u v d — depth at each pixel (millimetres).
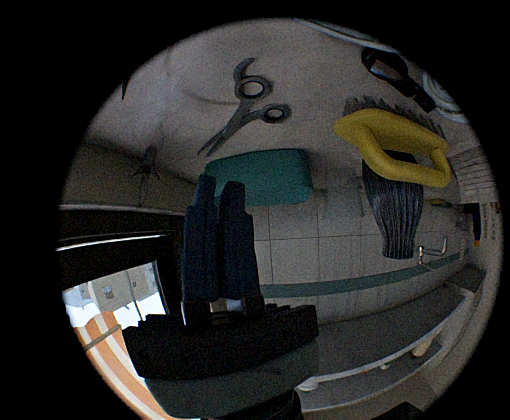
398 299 446
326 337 392
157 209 177
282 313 64
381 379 310
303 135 152
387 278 442
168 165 165
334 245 445
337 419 428
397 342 257
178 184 228
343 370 237
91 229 54
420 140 64
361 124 79
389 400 379
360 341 331
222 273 76
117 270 126
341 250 445
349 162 225
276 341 53
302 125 130
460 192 235
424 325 255
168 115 67
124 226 123
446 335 244
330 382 410
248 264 68
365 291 452
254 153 189
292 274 461
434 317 254
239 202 77
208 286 54
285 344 55
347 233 438
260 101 87
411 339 235
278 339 54
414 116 53
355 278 450
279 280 465
